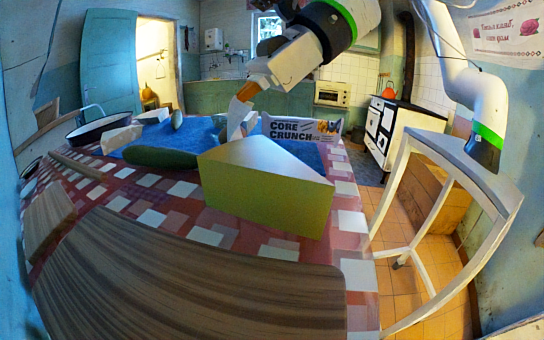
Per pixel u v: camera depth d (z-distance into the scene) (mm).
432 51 1115
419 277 680
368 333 72
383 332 337
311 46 202
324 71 2614
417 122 1196
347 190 218
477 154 222
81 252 90
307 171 139
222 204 178
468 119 769
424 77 1404
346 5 181
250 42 2684
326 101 2415
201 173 170
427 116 1137
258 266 110
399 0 1229
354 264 125
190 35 2569
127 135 358
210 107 2840
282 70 207
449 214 800
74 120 499
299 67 212
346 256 161
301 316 79
